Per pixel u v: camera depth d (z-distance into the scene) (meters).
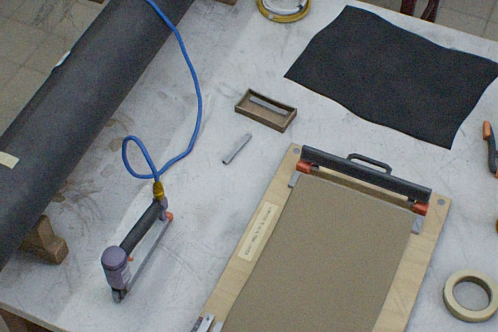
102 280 1.664
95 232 1.732
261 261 1.655
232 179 1.813
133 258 1.664
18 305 1.631
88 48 1.703
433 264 1.685
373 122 1.907
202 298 1.639
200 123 1.908
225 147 1.866
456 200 1.779
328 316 1.587
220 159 1.846
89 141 1.662
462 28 3.275
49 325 1.618
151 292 1.647
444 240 1.719
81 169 1.830
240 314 1.585
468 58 2.027
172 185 1.803
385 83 1.980
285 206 1.734
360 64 2.016
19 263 1.687
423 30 2.089
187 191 1.794
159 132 1.892
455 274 1.644
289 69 2.007
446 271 1.675
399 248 1.672
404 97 1.951
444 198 1.760
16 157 1.536
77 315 1.618
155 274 1.672
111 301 1.636
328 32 2.082
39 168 1.549
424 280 1.663
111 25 1.742
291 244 1.678
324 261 1.666
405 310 1.603
